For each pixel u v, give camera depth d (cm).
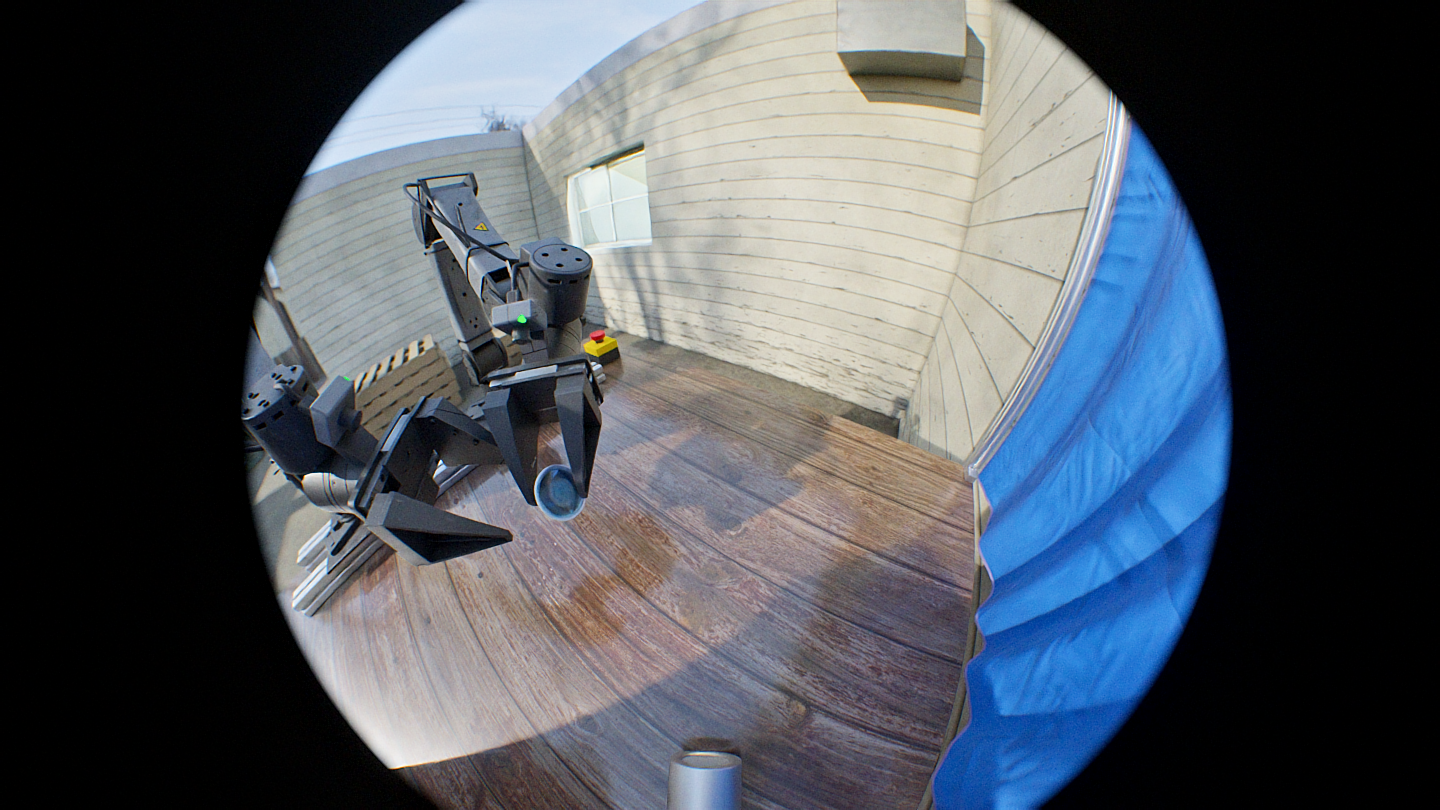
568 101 156.7
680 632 23.9
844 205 131.4
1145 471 8.2
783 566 30.0
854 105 90.9
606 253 259.5
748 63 94.9
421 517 10.7
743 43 85.6
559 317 22.3
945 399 90.3
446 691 12.7
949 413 80.6
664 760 13.5
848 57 64.4
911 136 88.0
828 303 174.2
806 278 172.3
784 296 188.9
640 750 14.0
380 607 16.0
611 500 36.7
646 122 148.9
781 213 153.8
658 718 16.7
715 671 20.8
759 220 164.1
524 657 18.9
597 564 29.1
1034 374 25.9
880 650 21.3
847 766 12.6
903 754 12.4
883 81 74.5
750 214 164.4
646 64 113.2
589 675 19.1
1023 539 21.4
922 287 134.1
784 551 31.5
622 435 47.4
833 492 38.3
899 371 171.3
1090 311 16.7
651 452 44.3
